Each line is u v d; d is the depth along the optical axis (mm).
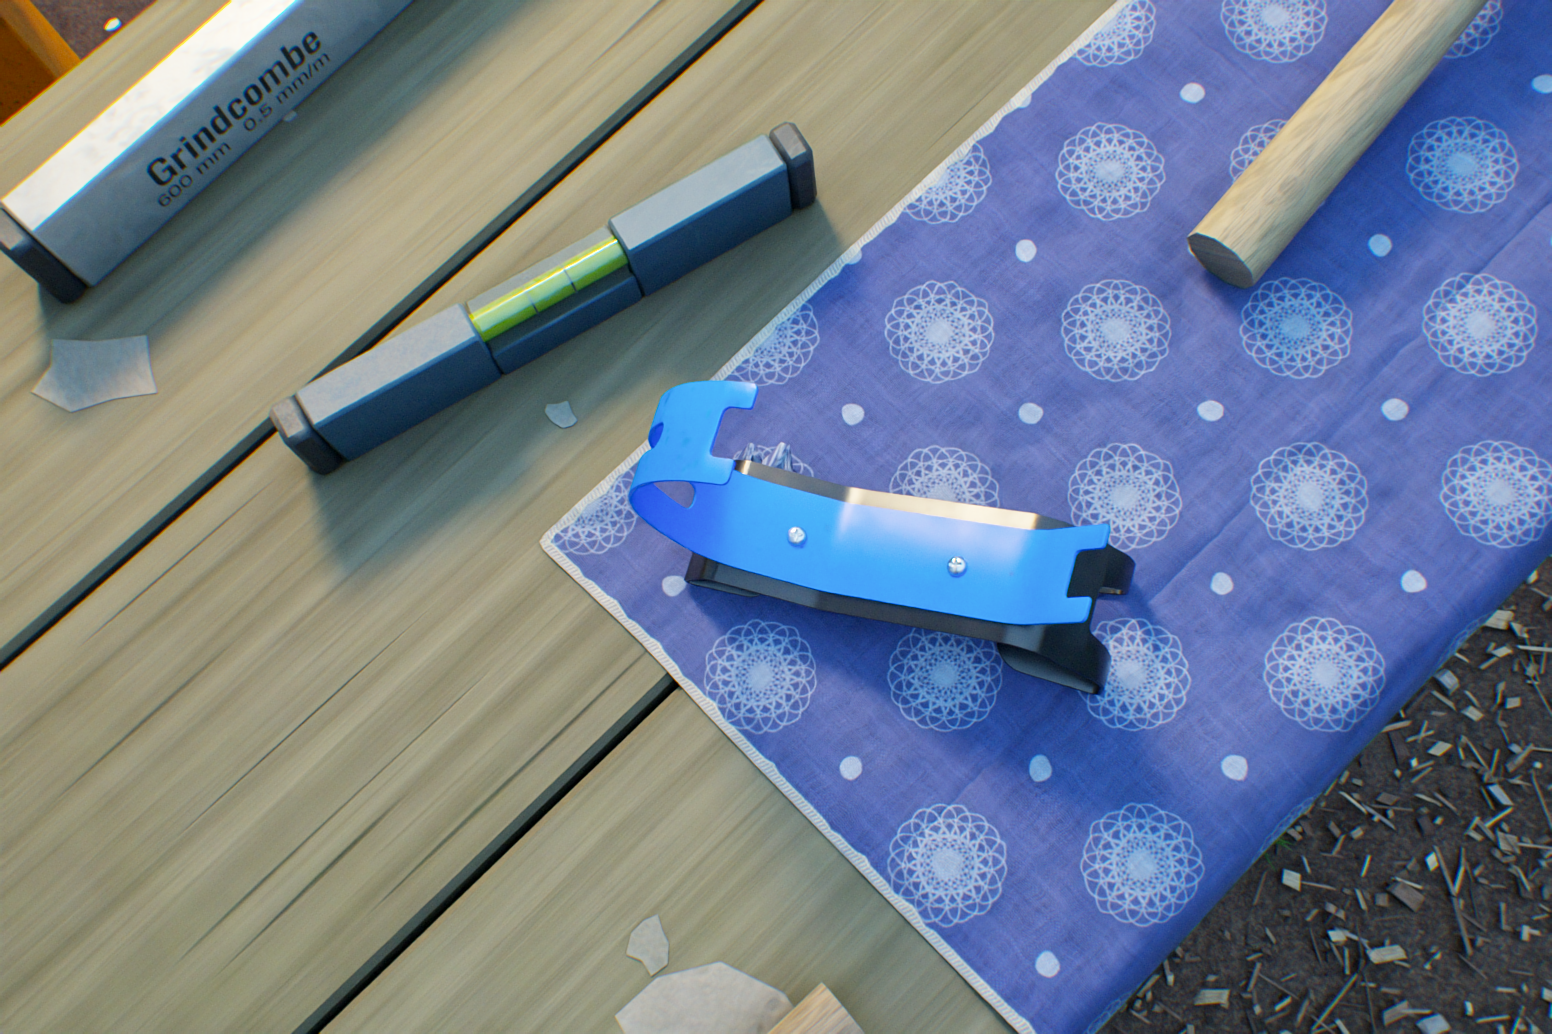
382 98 740
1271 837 640
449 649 670
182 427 702
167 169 706
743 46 738
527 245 717
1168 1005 1368
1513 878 1382
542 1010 629
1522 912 1374
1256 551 661
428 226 722
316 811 655
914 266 703
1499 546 654
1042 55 728
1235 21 726
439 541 682
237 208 729
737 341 699
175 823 656
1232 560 661
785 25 740
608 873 641
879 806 642
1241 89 717
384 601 677
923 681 654
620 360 700
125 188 695
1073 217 705
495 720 661
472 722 661
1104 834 633
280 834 653
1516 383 674
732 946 631
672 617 667
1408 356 680
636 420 692
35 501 697
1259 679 646
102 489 696
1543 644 1430
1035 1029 613
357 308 713
